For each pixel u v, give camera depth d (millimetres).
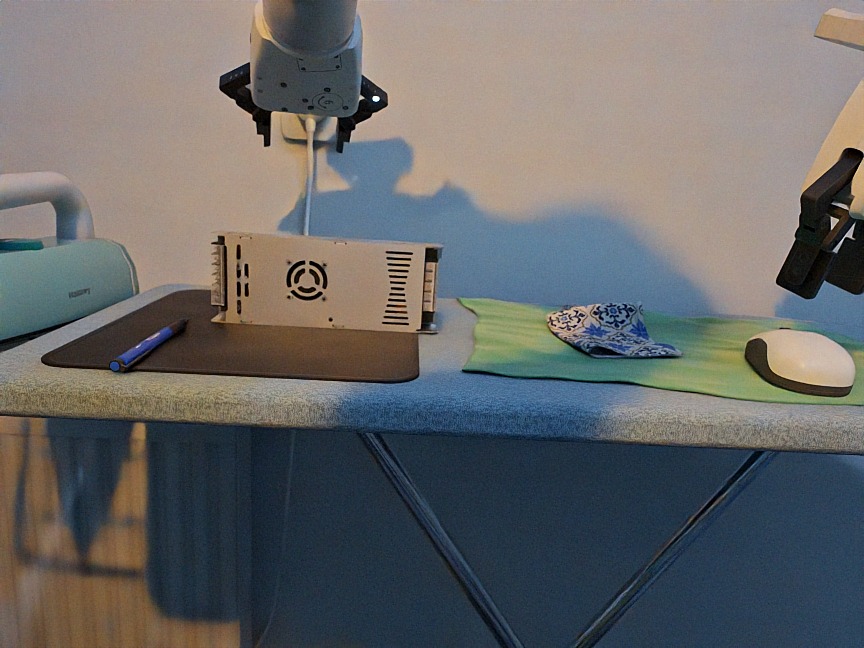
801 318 876
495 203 828
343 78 565
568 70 793
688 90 803
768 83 803
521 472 918
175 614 842
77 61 774
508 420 428
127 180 808
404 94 794
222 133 798
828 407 459
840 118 454
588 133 811
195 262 834
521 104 801
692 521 691
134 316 588
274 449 898
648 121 810
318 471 908
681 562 960
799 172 830
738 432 435
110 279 664
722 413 437
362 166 812
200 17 767
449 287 852
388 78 789
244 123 796
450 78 791
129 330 539
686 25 785
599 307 638
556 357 543
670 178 827
